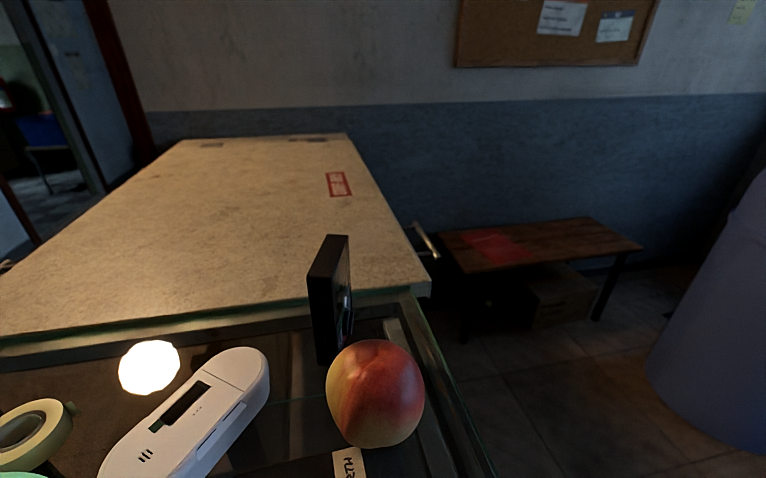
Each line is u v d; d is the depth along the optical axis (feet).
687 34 4.608
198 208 2.216
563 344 5.130
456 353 4.983
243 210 2.187
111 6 3.257
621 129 5.144
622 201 5.878
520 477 3.533
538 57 4.309
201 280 1.519
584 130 5.019
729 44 4.812
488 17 3.958
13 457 0.797
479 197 5.222
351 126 4.288
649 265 6.840
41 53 8.638
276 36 3.651
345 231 1.929
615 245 4.914
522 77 4.430
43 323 1.281
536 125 4.816
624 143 5.282
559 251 4.771
